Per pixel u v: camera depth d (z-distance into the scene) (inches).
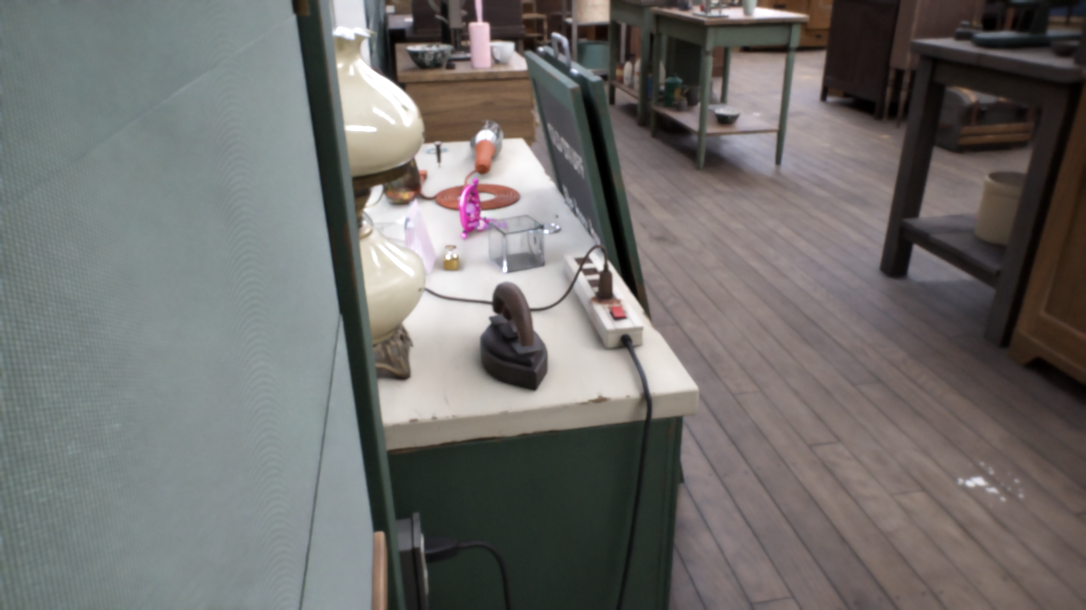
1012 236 84.79
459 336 45.11
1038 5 87.24
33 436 4.18
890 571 57.28
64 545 4.41
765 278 107.73
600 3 256.78
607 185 57.19
